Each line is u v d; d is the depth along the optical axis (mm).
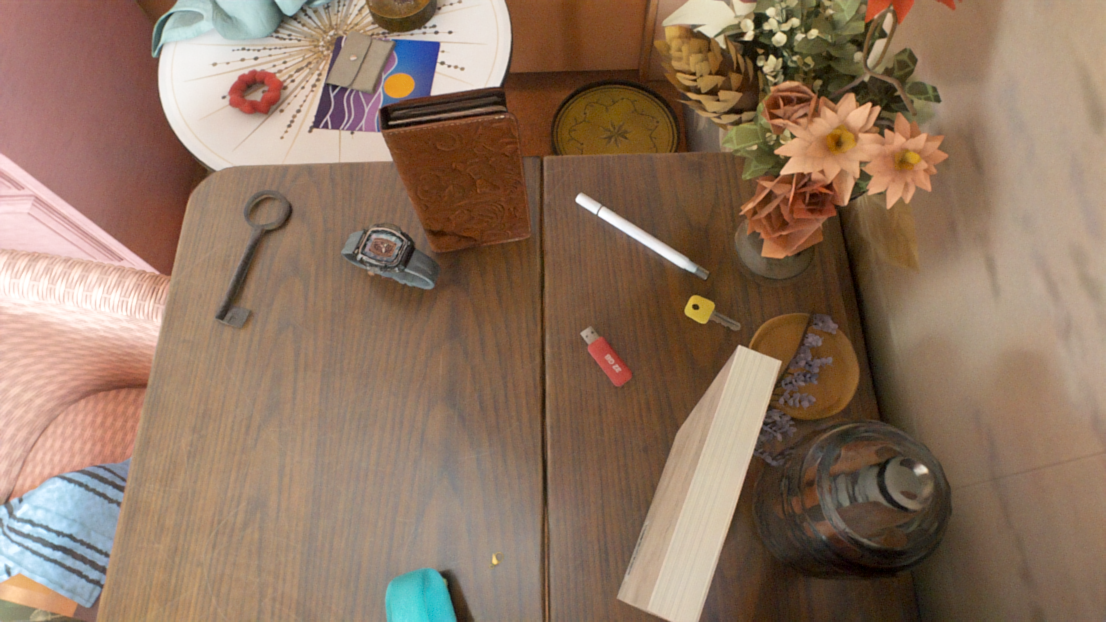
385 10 1094
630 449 576
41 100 1123
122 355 895
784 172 393
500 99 489
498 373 604
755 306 624
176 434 590
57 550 826
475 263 646
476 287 637
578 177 681
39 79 1120
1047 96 407
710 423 355
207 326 628
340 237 661
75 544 829
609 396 594
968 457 497
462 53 1104
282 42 1120
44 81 1131
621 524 553
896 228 597
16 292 767
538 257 648
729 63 444
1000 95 450
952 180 509
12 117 1063
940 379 532
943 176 521
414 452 579
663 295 630
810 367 565
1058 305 402
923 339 556
